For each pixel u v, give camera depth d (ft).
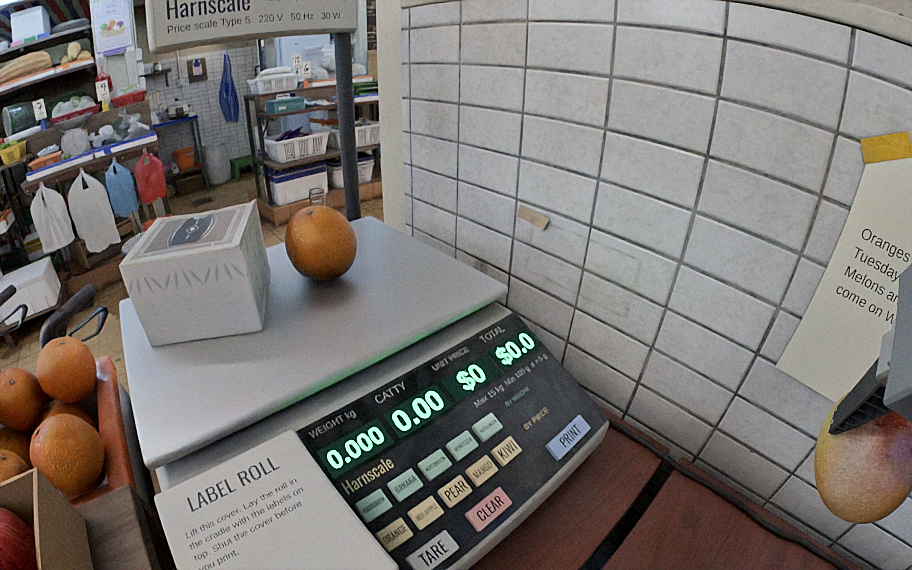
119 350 5.799
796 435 0.903
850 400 0.424
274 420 0.943
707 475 1.120
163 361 0.992
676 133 0.969
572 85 1.161
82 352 1.193
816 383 0.826
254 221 1.221
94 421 1.280
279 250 1.581
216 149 13.302
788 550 0.817
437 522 0.881
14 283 5.383
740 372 1.026
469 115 1.544
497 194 1.588
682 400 1.222
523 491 0.983
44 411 1.110
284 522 0.667
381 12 1.740
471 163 1.635
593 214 1.285
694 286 1.082
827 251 0.735
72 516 0.661
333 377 0.989
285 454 0.805
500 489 0.957
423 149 1.834
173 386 0.913
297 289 1.325
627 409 1.426
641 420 1.386
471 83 1.472
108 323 6.446
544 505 1.100
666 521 1.003
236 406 0.875
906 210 0.532
